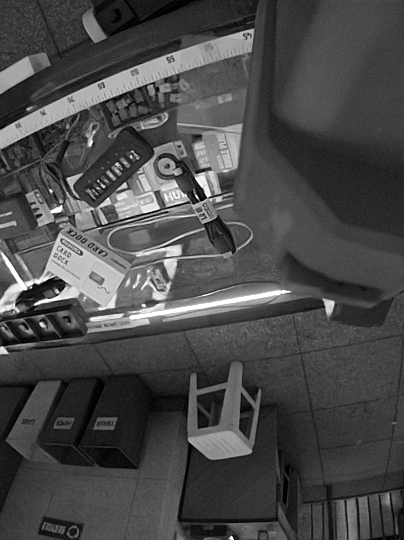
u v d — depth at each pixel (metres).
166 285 0.624
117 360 2.274
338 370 2.098
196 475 2.110
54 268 0.599
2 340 0.780
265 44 0.076
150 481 1.952
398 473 2.903
